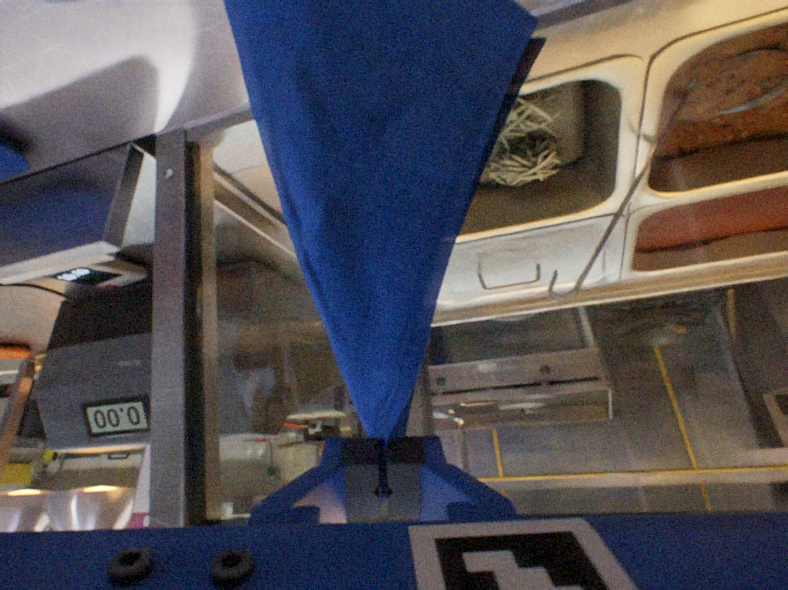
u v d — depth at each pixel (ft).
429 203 0.522
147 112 1.280
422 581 0.226
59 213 1.358
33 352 3.489
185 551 0.247
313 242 0.513
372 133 0.543
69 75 1.153
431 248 0.498
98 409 2.114
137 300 2.278
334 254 0.502
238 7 0.636
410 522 0.273
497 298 2.784
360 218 0.509
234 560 0.230
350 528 0.267
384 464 0.448
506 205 2.015
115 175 1.342
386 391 0.442
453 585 0.223
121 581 0.223
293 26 0.586
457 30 0.654
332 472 0.366
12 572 0.234
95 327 2.299
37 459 11.829
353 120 0.545
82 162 1.437
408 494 0.385
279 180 0.553
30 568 0.237
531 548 0.247
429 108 0.577
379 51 0.585
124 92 1.211
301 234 0.524
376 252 0.496
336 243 0.504
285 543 0.252
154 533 0.264
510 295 2.745
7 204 1.486
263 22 0.602
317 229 0.514
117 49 1.090
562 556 0.241
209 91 1.220
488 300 2.810
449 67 0.618
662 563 0.237
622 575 0.229
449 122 0.578
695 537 0.255
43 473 11.876
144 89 1.205
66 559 0.242
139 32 1.051
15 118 1.280
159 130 1.348
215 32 1.059
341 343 0.478
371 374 0.458
